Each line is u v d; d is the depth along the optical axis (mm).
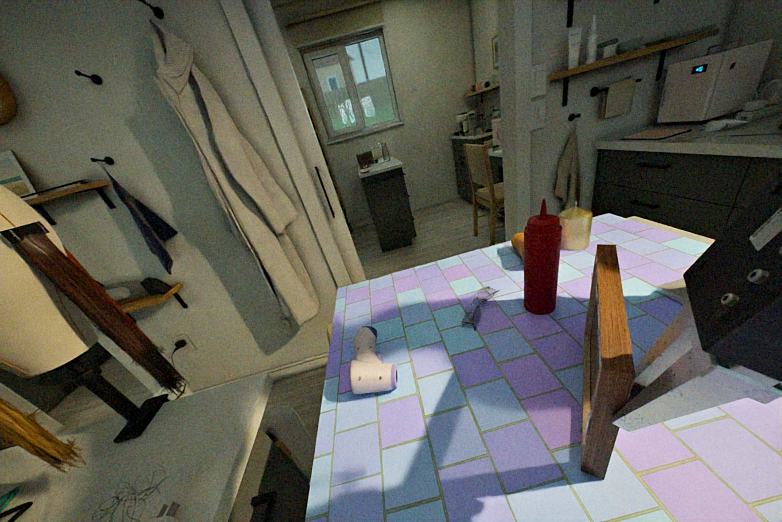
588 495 265
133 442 454
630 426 207
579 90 1200
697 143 926
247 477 431
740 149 826
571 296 511
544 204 407
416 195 4016
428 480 308
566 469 287
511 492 281
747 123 982
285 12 2890
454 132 3574
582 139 1303
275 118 1066
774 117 968
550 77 1150
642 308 446
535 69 1131
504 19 1096
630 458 282
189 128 913
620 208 1308
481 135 2938
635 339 400
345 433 382
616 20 1099
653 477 265
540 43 1096
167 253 1159
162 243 1197
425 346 489
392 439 358
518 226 1454
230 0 897
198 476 375
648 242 599
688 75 1093
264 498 423
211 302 1403
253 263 1341
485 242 2674
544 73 1143
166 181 1121
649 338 396
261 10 957
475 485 294
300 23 2914
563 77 1166
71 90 950
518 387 379
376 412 398
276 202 1160
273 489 485
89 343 406
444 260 754
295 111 1110
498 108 3114
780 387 127
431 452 333
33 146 1005
